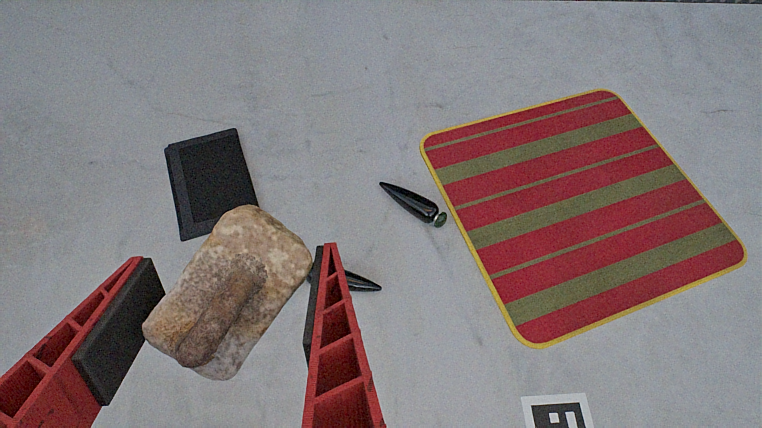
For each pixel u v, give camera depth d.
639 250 0.454
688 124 0.551
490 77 0.575
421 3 0.646
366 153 0.504
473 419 0.370
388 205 0.470
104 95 0.529
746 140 0.542
